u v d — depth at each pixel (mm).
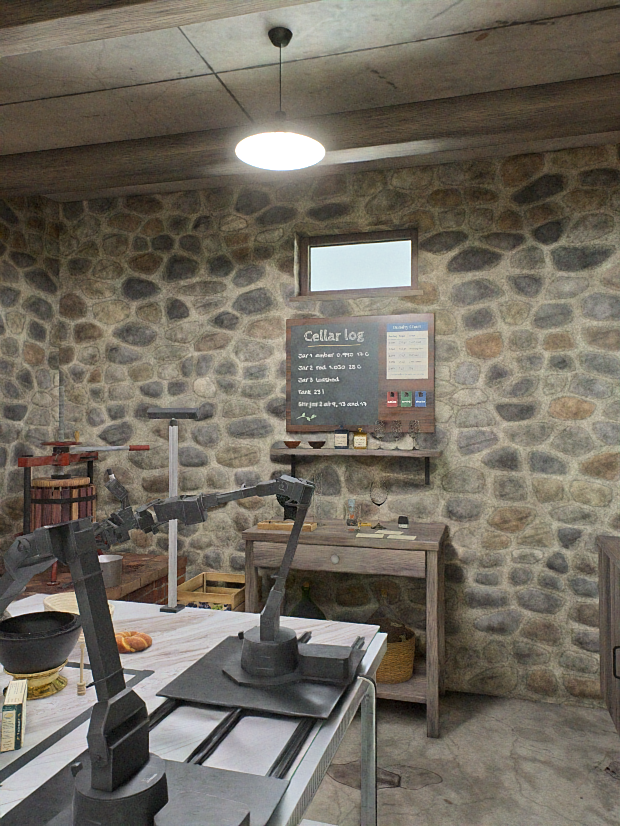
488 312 3356
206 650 1693
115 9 1918
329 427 3545
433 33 2289
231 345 3753
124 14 1941
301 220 3644
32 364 3830
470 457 3377
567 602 3243
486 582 3340
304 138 2322
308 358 3582
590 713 3150
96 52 2413
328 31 2275
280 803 1032
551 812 2366
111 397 3960
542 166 3291
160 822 853
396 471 3473
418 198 3467
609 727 3012
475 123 2697
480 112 2692
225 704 1322
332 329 3546
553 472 3258
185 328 3816
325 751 1202
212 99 2752
